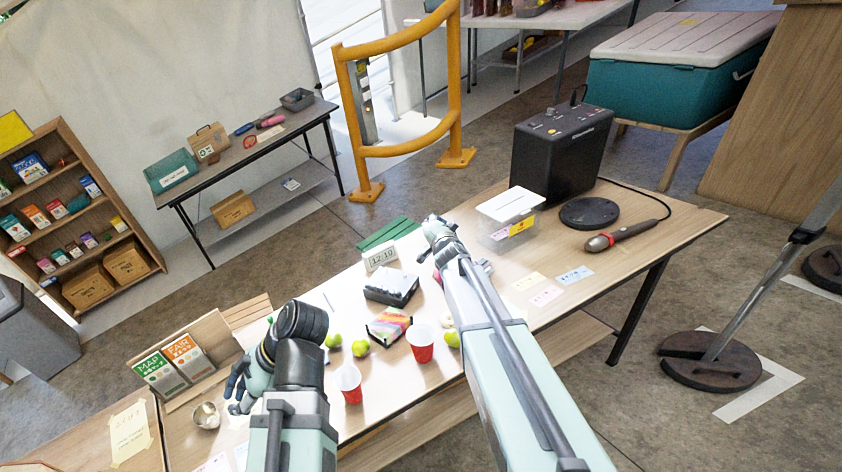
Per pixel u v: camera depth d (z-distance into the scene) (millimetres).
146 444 1264
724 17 1724
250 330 1446
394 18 3141
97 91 2753
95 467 1280
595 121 1112
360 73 3080
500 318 514
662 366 1457
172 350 1233
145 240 3147
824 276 1428
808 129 1478
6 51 2443
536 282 1128
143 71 2775
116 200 2895
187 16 2673
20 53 2476
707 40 1658
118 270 3172
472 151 2810
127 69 2721
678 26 1811
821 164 1493
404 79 3486
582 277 1084
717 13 1759
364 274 1420
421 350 1033
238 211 3032
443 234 864
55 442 1432
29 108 2659
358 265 1465
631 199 1202
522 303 1100
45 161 2755
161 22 2639
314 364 456
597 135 1139
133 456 1252
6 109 2624
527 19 2167
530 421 402
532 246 1222
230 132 3237
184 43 2760
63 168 2572
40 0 2356
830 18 1309
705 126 1807
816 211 952
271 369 551
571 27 1969
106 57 2647
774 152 1594
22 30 2409
